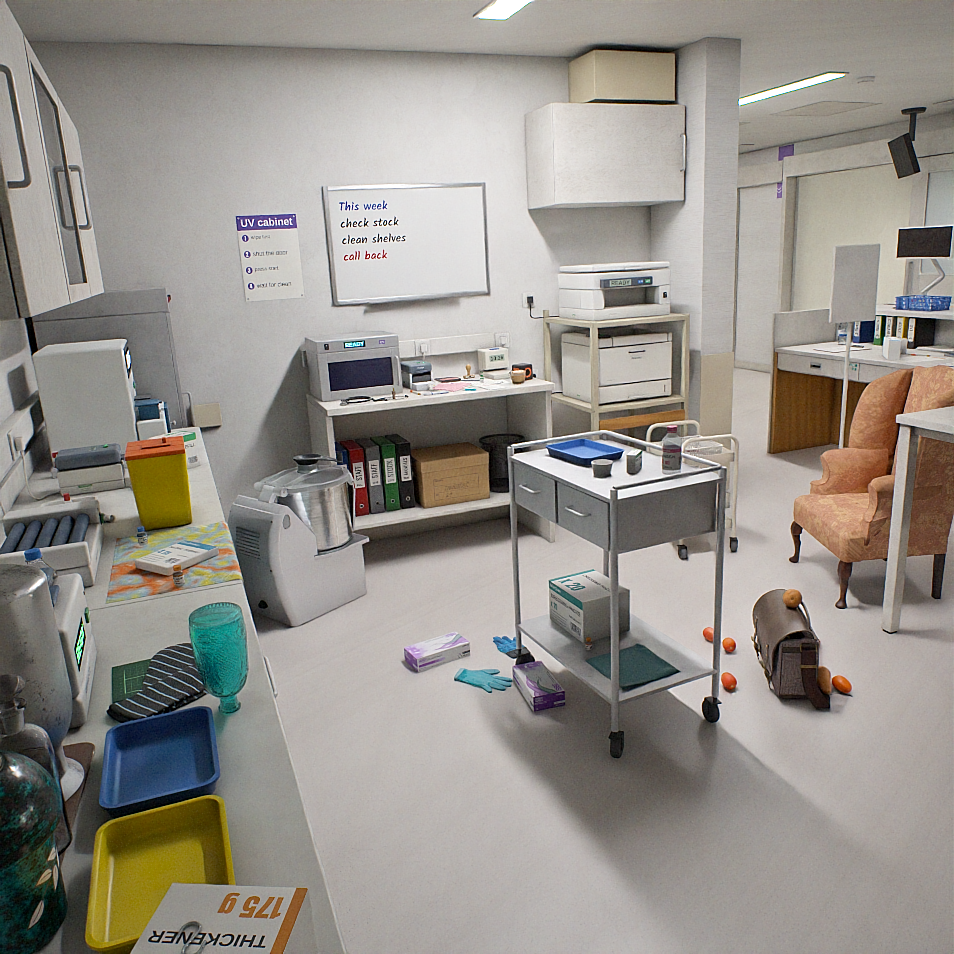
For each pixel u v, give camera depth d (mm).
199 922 689
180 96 3784
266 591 3584
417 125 4212
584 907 1974
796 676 2784
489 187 4431
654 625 3435
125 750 1152
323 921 836
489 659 3224
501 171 4434
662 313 4386
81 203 2764
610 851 2155
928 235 5805
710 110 4234
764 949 1824
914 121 6831
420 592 3909
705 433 4704
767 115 6826
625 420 4334
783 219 8993
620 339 4284
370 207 4214
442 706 2904
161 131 3790
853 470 3794
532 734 2704
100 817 1015
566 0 3409
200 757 1126
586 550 4336
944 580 3711
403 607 3750
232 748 1149
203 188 3915
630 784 2422
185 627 1550
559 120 4103
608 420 4295
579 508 2480
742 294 10042
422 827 2287
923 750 2497
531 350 4755
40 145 1840
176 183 3866
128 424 2933
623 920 1928
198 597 1690
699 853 2129
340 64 4005
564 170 4177
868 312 4268
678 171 4417
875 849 2103
